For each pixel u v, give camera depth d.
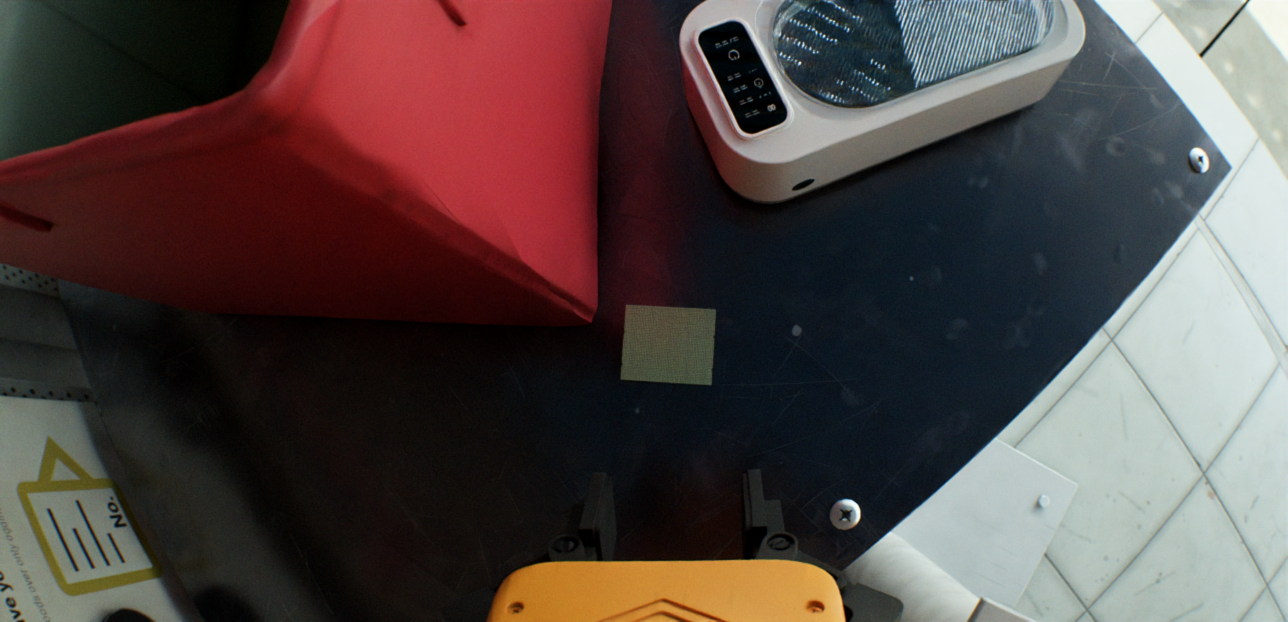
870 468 0.351
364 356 0.392
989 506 1.019
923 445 0.350
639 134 0.391
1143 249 0.348
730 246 0.376
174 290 0.294
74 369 0.496
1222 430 0.985
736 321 0.370
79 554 0.343
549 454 0.372
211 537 0.389
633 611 0.188
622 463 0.367
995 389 0.349
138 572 0.386
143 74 0.331
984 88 0.308
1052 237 0.356
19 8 0.226
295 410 0.393
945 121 0.335
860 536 0.347
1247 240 1.022
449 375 0.384
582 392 0.374
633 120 0.393
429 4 0.152
